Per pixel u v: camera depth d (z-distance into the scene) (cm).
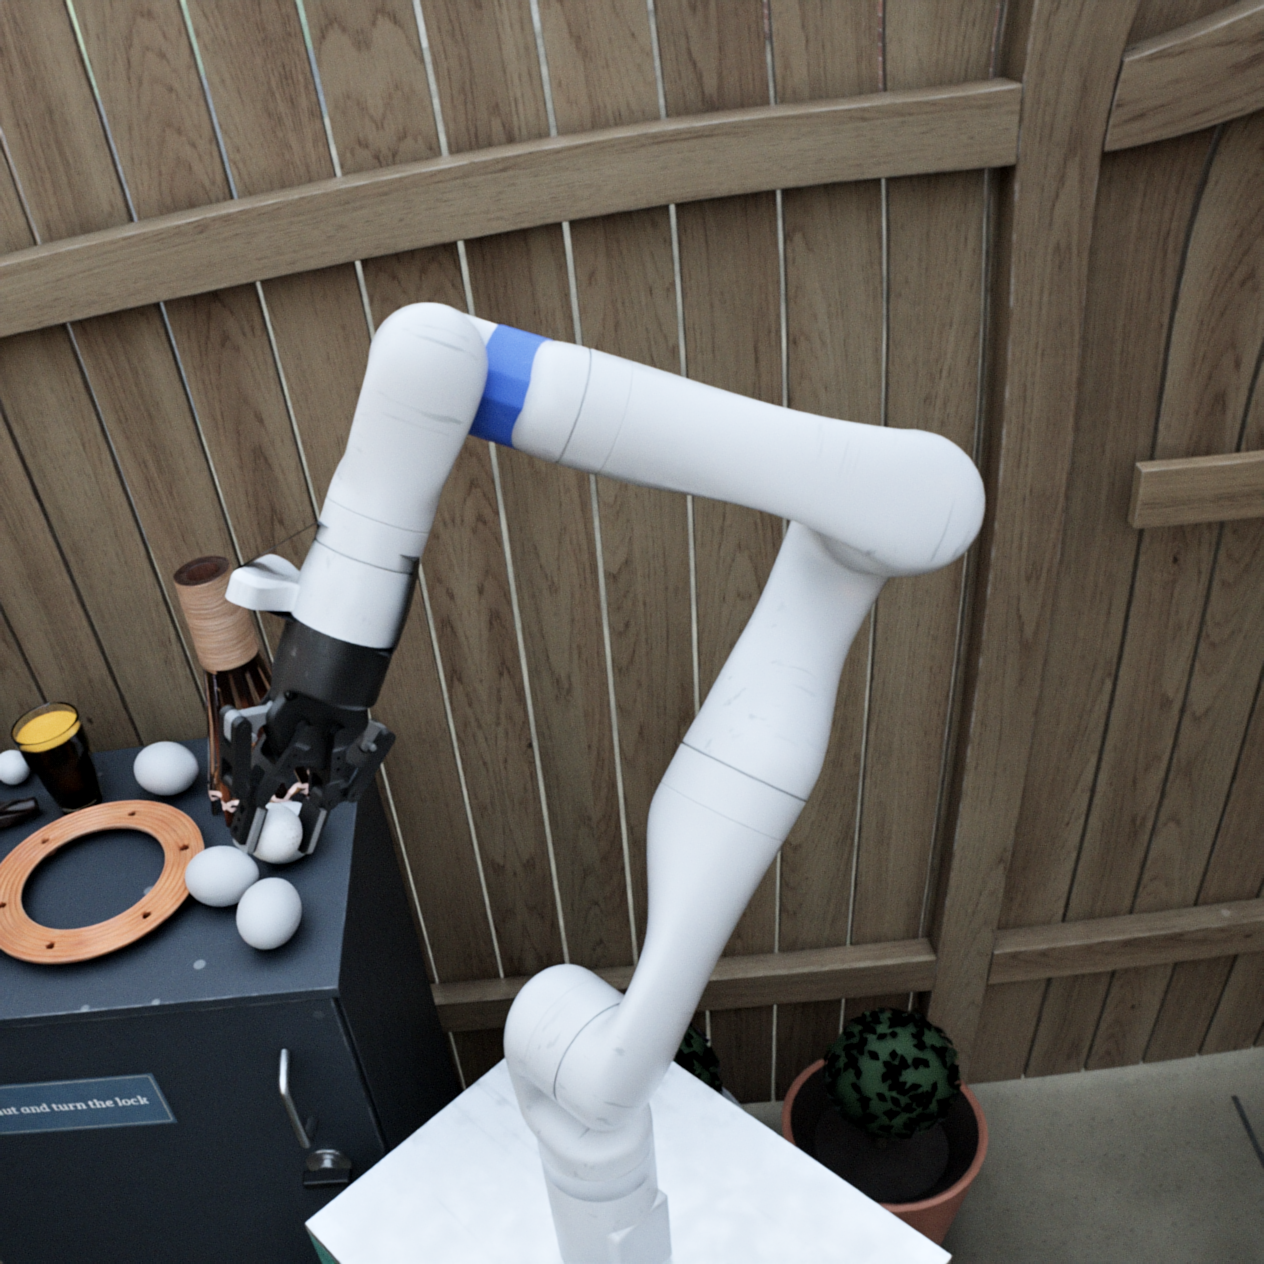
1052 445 121.8
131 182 115.3
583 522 136.7
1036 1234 182.5
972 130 101.7
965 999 180.0
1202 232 109.2
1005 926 175.0
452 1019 190.4
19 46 106.7
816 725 79.9
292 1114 124.1
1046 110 100.0
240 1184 142.0
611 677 311.6
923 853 166.6
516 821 167.4
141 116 111.0
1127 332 116.4
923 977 177.0
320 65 107.1
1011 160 103.0
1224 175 106.1
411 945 168.3
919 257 114.2
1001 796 153.7
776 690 79.6
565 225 593.6
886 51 101.7
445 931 183.3
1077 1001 185.0
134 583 145.8
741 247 115.5
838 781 159.1
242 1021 121.5
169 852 133.9
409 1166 117.8
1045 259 108.9
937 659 145.5
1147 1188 182.7
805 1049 196.5
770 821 79.6
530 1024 86.7
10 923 130.8
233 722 79.0
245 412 130.6
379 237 113.5
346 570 75.9
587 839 168.8
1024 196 105.2
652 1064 84.2
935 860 167.3
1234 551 131.6
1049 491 125.3
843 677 148.2
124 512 139.6
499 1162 116.0
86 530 141.4
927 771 157.0
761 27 101.5
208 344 125.9
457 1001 187.7
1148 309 114.6
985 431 125.8
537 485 134.1
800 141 104.4
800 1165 109.0
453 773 162.3
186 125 111.4
